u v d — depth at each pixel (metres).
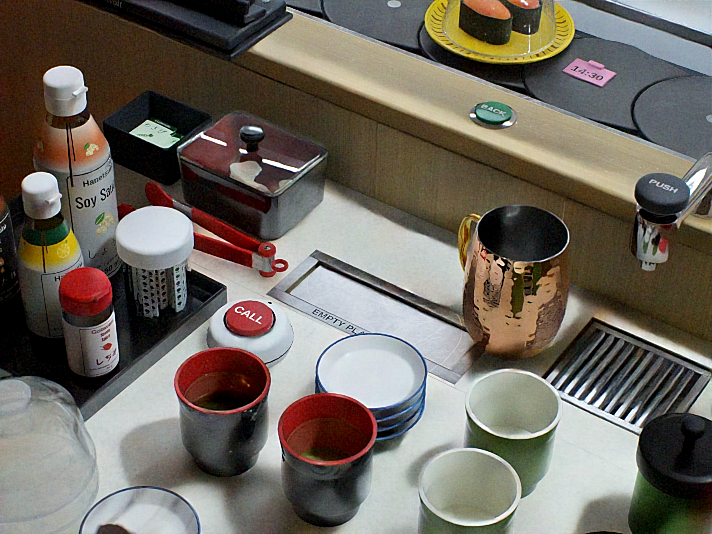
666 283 1.301
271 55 1.438
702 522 1.100
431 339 1.306
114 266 1.325
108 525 1.120
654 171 1.306
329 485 1.096
